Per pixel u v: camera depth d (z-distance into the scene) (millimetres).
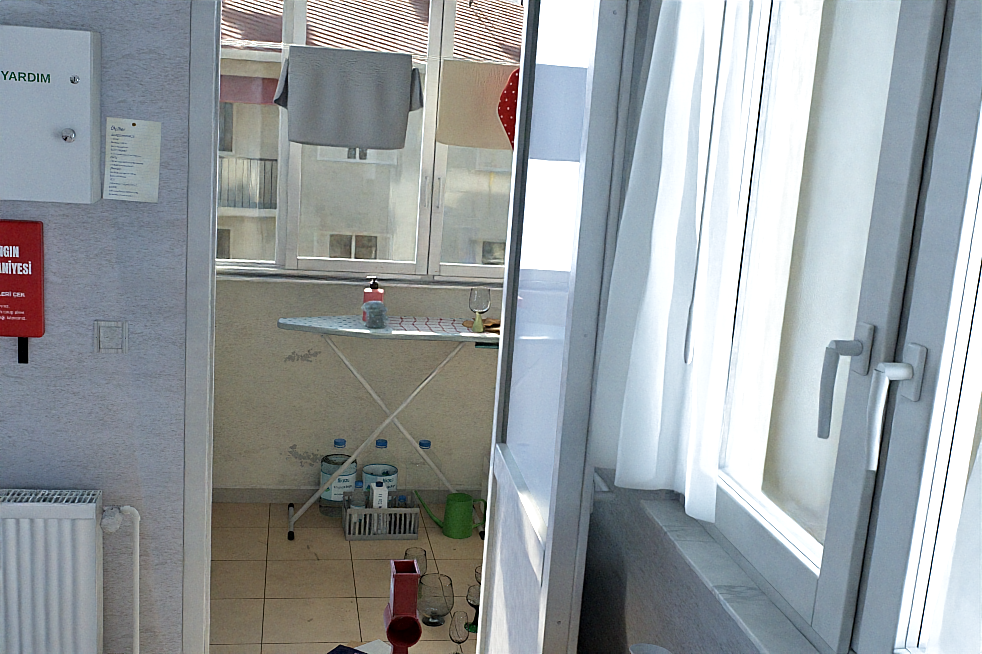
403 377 4771
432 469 4633
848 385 1456
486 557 3000
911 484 1301
